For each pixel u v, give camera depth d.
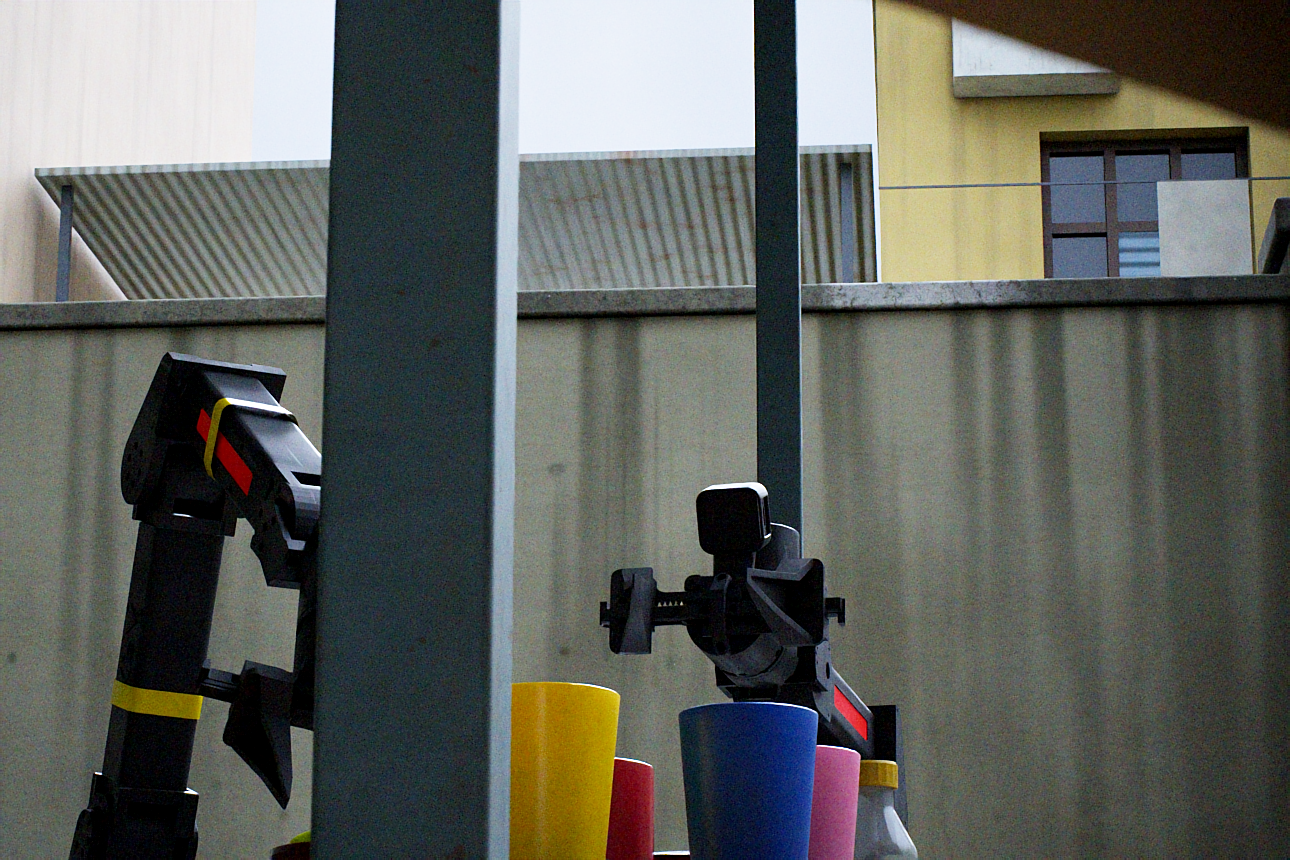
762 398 3.806
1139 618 5.786
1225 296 5.900
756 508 2.356
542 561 5.961
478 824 0.919
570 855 1.687
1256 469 5.826
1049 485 5.870
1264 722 5.708
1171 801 5.695
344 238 0.970
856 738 2.594
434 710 0.929
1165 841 5.679
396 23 0.986
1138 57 0.217
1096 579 5.814
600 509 5.972
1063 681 5.775
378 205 0.971
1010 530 5.858
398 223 0.969
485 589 0.937
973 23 0.223
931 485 5.899
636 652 2.315
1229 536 5.801
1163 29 0.211
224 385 2.303
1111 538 5.829
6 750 6.007
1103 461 5.867
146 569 2.355
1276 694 5.718
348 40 0.986
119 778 2.351
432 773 0.925
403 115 0.978
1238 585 5.777
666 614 2.327
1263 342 5.883
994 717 5.776
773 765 1.739
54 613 6.062
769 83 3.905
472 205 0.967
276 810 5.909
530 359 6.064
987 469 5.893
